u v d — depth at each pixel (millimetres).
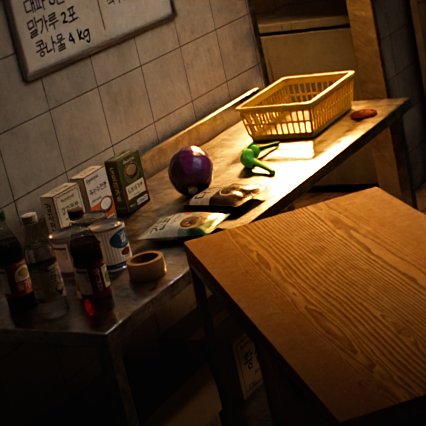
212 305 3859
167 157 3996
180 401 3269
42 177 3519
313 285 2374
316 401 1936
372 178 5945
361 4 5479
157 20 4001
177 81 4123
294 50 5896
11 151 3407
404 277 2315
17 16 3422
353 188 6105
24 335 2858
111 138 3803
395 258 2419
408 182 4259
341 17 5701
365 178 5966
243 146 4043
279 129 4140
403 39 5766
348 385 1937
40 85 3517
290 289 2380
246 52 4517
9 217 3397
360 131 3911
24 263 2935
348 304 2248
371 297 2257
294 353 2094
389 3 5633
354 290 2306
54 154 3566
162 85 4046
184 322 3772
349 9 5519
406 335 2068
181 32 4148
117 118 3831
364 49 5557
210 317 2843
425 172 5977
